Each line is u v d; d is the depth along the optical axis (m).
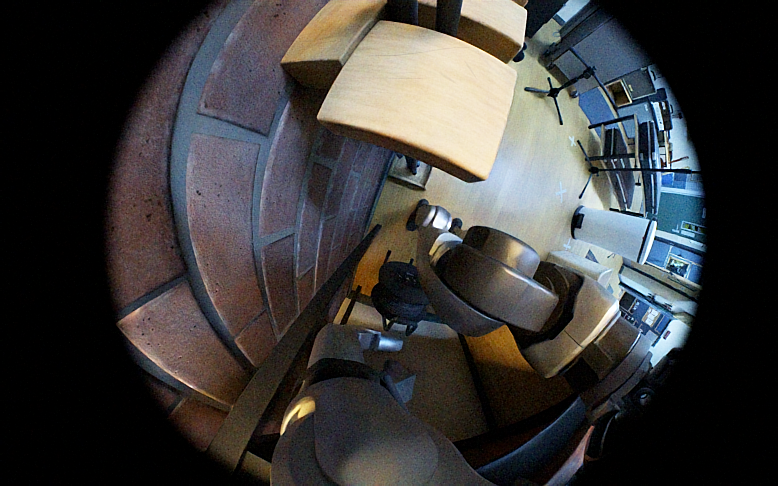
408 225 0.771
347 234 0.466
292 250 0.181
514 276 0.084
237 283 0.082
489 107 0.060
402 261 0.857
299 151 0.123
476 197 0.745
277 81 0.051
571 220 0.773
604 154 0.414
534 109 0.546
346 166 0.262
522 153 0.654
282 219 0.139
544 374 0.051
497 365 0.445
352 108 0.062
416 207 0.738
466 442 0.160
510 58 0.054
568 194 0.710
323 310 0.179
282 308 0.174
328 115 0.063
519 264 0.087
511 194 0.734
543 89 0.473
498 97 0.057
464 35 0.051
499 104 0.059
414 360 0.577
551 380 0.192
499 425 0.206
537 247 0.840
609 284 1.164
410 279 0.651
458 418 0.289
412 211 0.771
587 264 0.528
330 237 0.322
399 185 0.732
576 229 0.749
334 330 0.088
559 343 0.055
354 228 0.528
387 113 0.064
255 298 0.110
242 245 0.086
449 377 0.507
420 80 0.057
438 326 0.882
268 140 0.079
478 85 0.056
